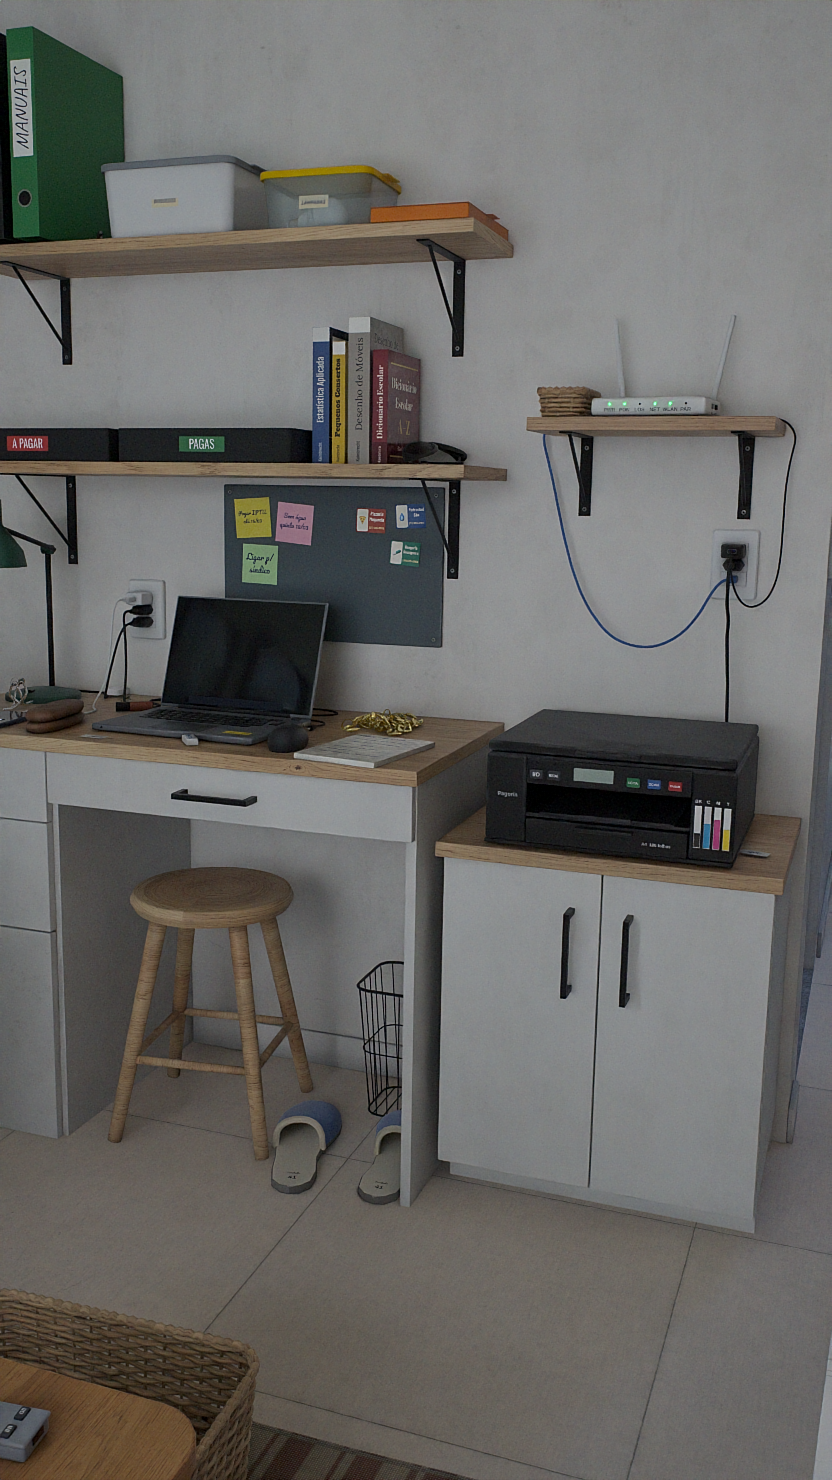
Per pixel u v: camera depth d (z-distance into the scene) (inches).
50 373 105.31
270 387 99.04
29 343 105.52
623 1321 73.97
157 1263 78.76
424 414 95.28
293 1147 92.08
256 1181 88.37
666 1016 79.83
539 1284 77.32
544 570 94.13
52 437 94.48
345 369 89.22
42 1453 40.34
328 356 89.43
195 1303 74.93
